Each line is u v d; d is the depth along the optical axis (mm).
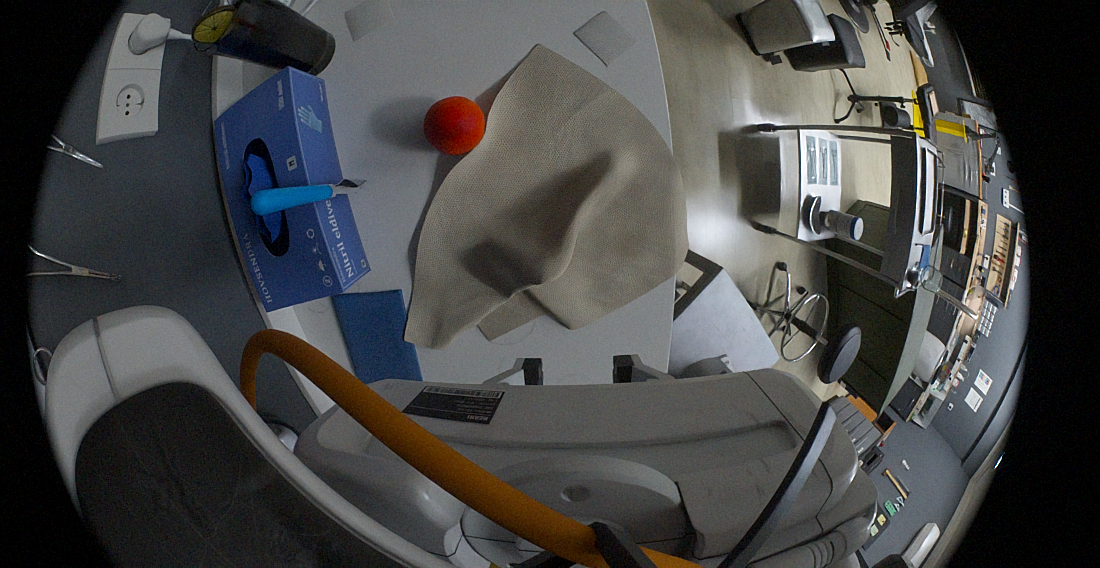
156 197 121
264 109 176
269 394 266
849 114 865
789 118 1007
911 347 789
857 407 1798
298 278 245
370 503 58
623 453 78
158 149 111
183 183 156
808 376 1770
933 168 286
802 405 73
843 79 845
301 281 247
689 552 54
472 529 65
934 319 1149
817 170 875
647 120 267
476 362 373
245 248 227
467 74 243
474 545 67
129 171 79
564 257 276
